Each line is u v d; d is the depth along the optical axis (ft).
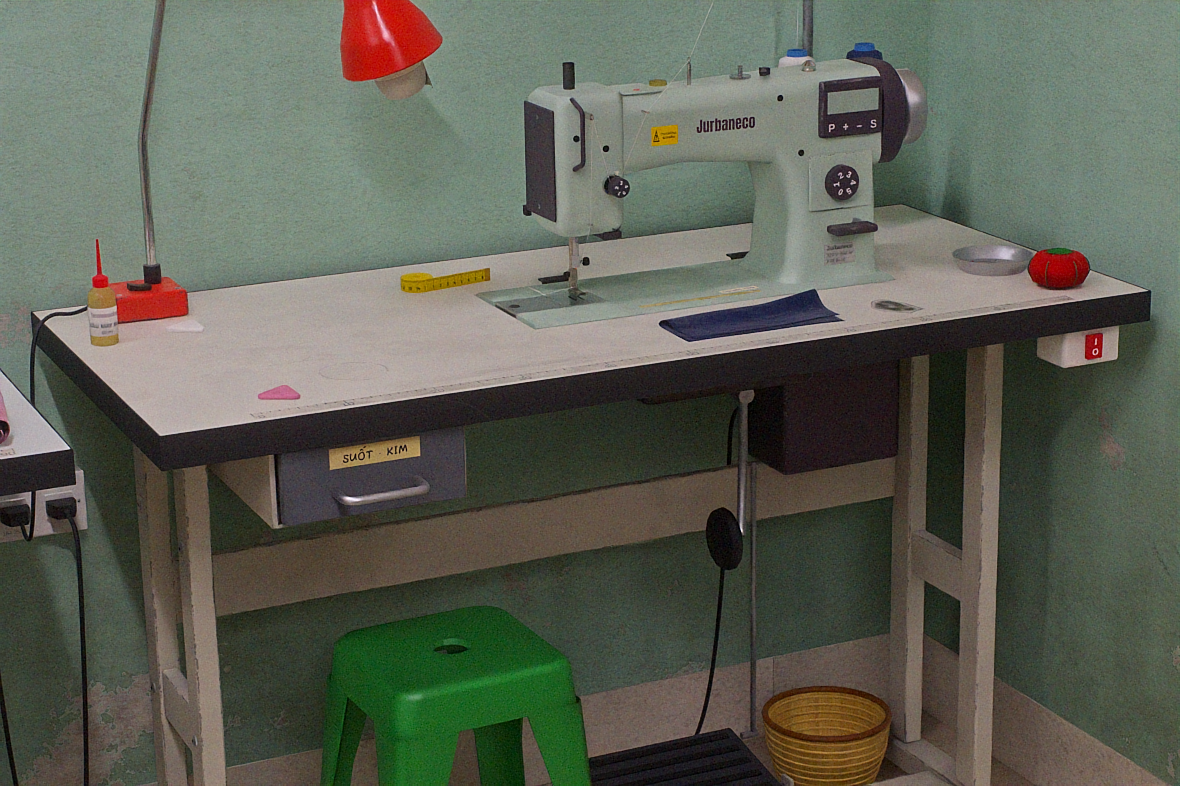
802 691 11.429
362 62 9.270
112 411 8.737
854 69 9.892
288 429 8.373
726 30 10.813
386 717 8.769
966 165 11.115
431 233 10.468
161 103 9.840
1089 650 10.763
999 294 9.753
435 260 10.507
